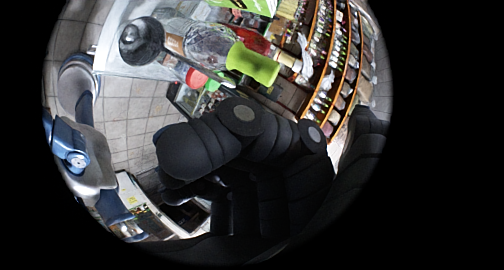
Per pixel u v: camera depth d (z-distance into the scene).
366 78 0.482
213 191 0.066
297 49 1.343
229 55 0.137
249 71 0.134
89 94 0.520
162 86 1.629
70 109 0.351
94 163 0.209
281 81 1.486
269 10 0.176
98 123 0.887
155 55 0.161
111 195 0.165
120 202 0.173
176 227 1.040
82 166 0.101
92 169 0.171
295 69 0.249
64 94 0.267
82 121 0.328
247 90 1.739
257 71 0.125
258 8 0.191
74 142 0.105
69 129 0.104
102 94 0.856
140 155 1.886
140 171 2.107
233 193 0.061
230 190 0.072
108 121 1.037
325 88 0.957
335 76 0.964
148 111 1.622
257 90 1.399
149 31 0.179
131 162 1.710
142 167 2.115
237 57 0.136
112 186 0.211
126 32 0.158
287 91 1.441
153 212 1.187
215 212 0.055
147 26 0.173
